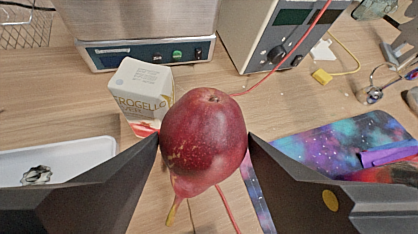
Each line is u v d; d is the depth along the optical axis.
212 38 0.254
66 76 0.235
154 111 0.135
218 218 0.176
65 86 0.226
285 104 0.281
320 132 0.261
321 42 0.365
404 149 0.259
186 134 0.097
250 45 0.243
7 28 0.261
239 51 0.276
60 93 0.219
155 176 0.187
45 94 0.215
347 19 0.523
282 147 0.234
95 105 0.219
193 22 0.221
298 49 0.276
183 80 0.269
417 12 0.414
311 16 0.220
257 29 0.222
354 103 0.315
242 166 0.209
